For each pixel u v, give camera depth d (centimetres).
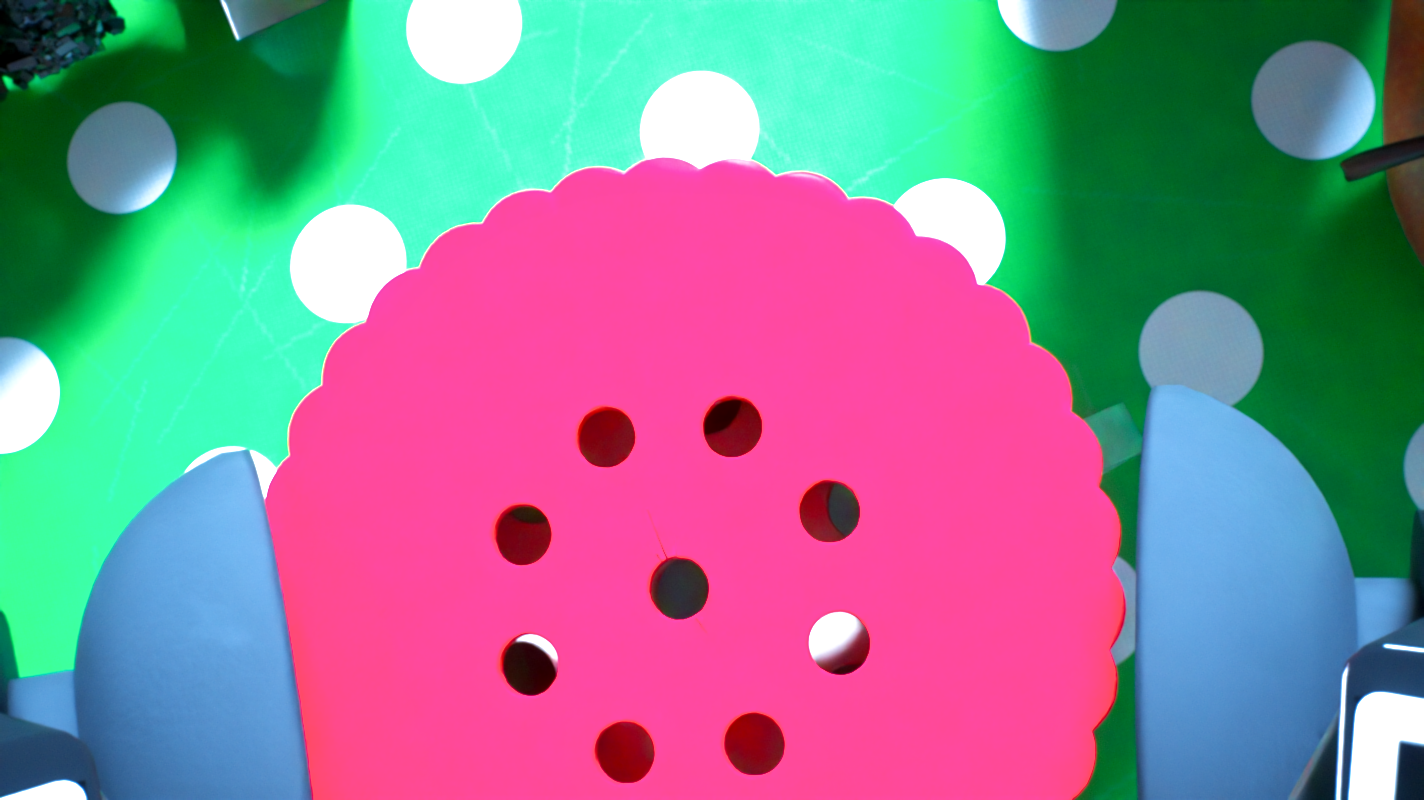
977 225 25.1
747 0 25.8
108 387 26.0
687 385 11.4
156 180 26.4
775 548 11.3
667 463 11.4
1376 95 24.8
